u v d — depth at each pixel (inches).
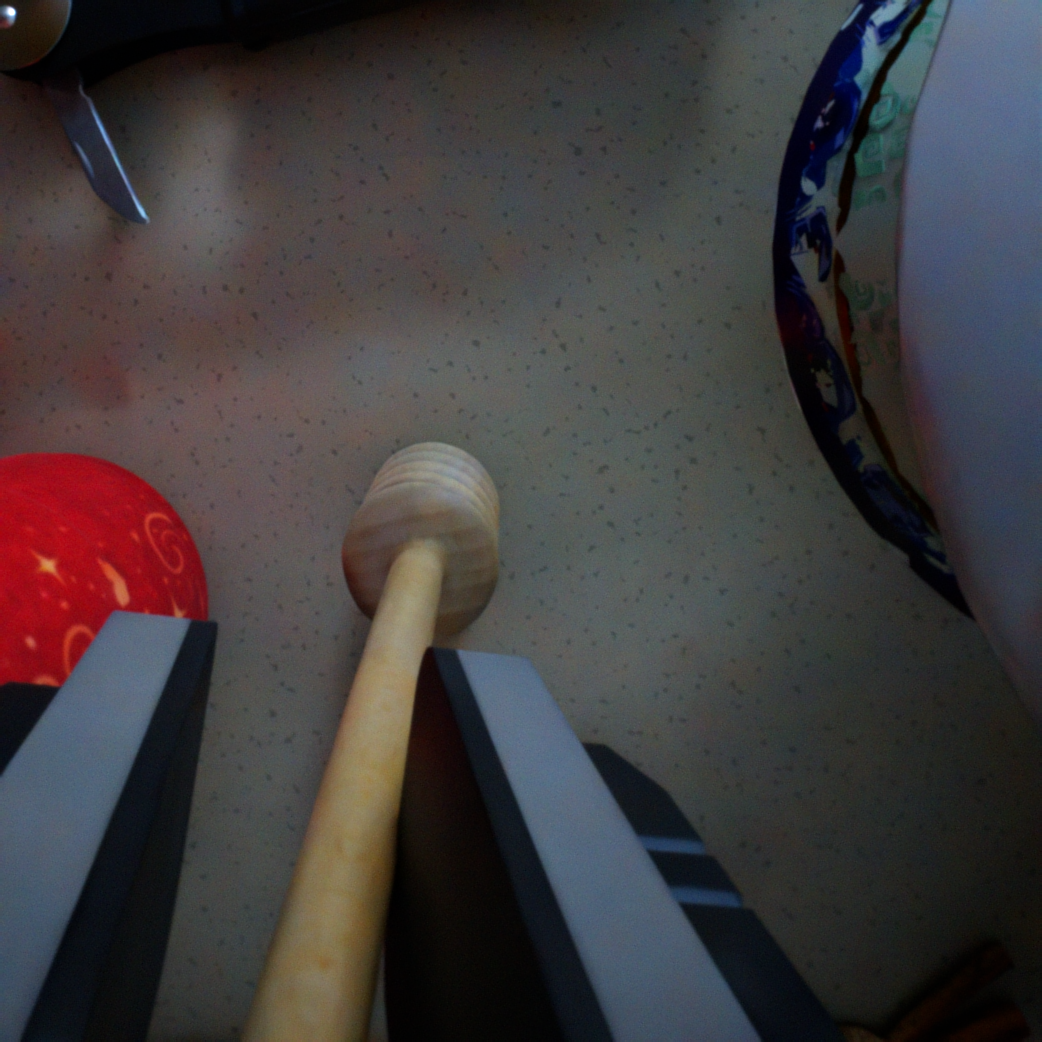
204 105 5.61
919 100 2.37
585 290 5.33
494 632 5.41
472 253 5.41
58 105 5.38
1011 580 2.27
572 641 5.35
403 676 3.10
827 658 5.17
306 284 5.54
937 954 5.11
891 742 5.13
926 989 5.12
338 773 2.53
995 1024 4.93
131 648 2.02
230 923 5.63
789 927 5.21
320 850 2.20
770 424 5.20
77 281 5.72
